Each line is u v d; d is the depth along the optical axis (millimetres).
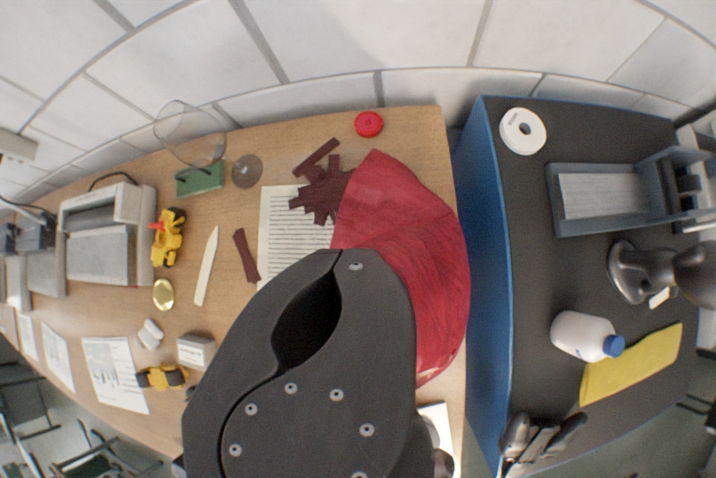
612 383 323
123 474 997
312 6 277
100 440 1214
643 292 324
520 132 395
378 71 438
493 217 442
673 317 326
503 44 346
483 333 509
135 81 326
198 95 420
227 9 253
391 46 367
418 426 64
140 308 488
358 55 385
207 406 58
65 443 1275
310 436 53
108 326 492
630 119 395
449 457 300
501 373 395
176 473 327
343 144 492
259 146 509
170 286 477
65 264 540
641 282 331
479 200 513
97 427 1285
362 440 51
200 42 296
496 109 422
